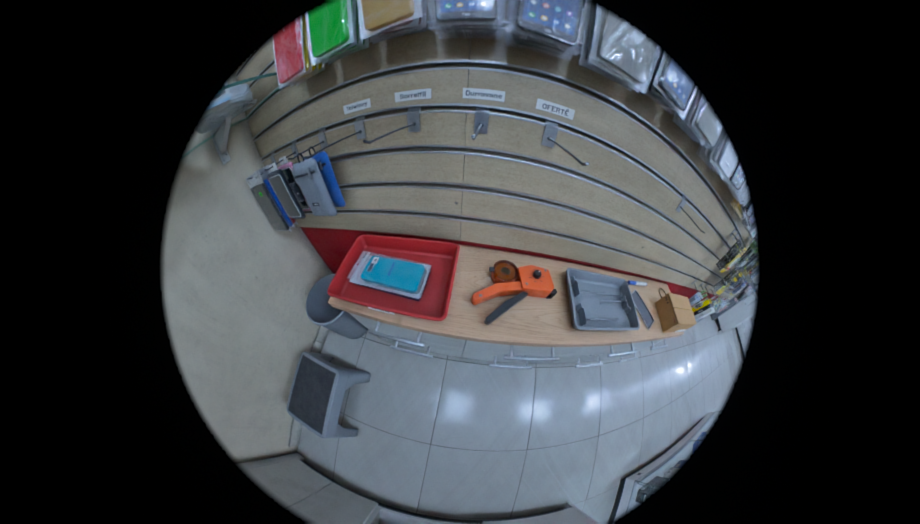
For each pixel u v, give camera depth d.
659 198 0.228
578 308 0.391
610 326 0.366
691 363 0.509
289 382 0.465
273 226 0.394
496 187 0.347
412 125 0.254
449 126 0.256
